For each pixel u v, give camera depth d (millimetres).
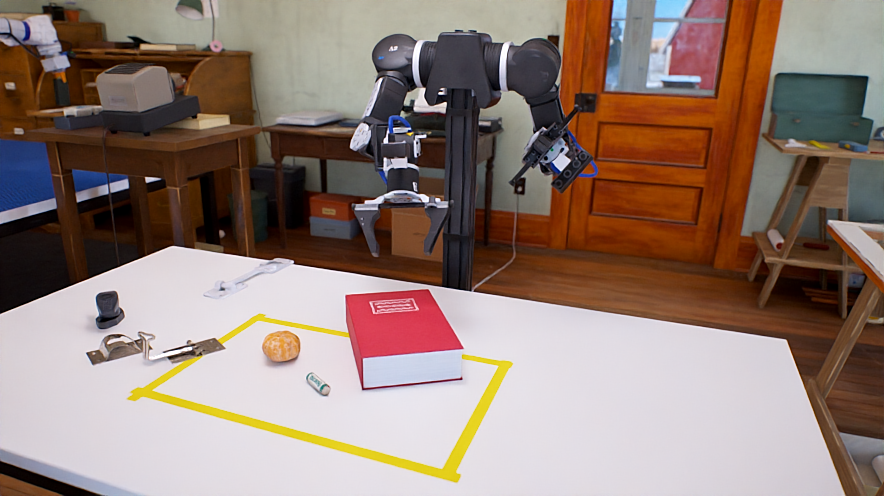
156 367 962
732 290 3324
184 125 1945
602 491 714
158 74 1778
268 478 723
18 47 4020
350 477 728
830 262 2964
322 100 4176
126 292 1243
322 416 846
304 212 4464
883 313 1874
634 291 3283
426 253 1062
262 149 4442
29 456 751
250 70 4283
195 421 828
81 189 2194
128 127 1762
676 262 3743
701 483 730
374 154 1178
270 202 4213
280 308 1184
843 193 2817
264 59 4224
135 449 769
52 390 893
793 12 3171
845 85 3171
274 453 768
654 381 952
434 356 923
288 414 849
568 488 717
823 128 3020
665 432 826
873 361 2586
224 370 958
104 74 1737
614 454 779
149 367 962
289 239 4023
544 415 859
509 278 3430
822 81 3201
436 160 3335
